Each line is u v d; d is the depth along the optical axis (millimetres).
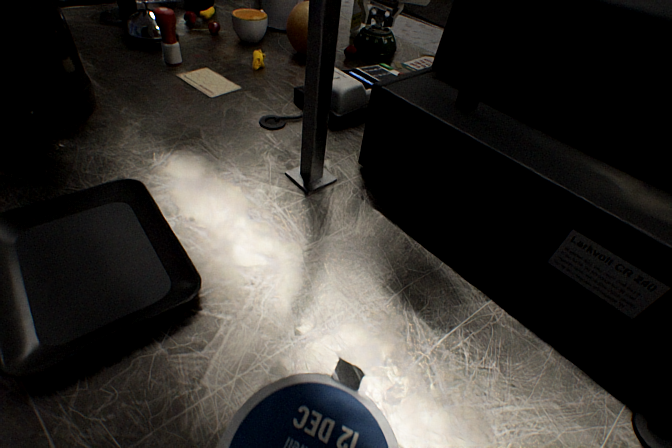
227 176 408
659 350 275
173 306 269
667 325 264
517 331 308
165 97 517
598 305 296
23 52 364
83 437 219
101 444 217
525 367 285
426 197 387
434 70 427
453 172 349
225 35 715
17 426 219
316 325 290
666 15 277
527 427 253
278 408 158
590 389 279
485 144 315
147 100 505
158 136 447
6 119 383
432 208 387
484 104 373
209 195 383
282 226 363
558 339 307
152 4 795
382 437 154
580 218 279
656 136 303
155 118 475
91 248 309
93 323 263
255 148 454
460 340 296
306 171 408
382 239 367
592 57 316
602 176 299
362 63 696
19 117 388
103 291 282
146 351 259
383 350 281
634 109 307
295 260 334
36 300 270
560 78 338
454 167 346
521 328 311
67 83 414
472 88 344
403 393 260
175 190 382
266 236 351
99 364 249
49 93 398
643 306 271
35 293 274
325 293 313
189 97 525
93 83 521
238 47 679
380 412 161
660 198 286
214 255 327
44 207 327
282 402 160
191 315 283
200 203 373
